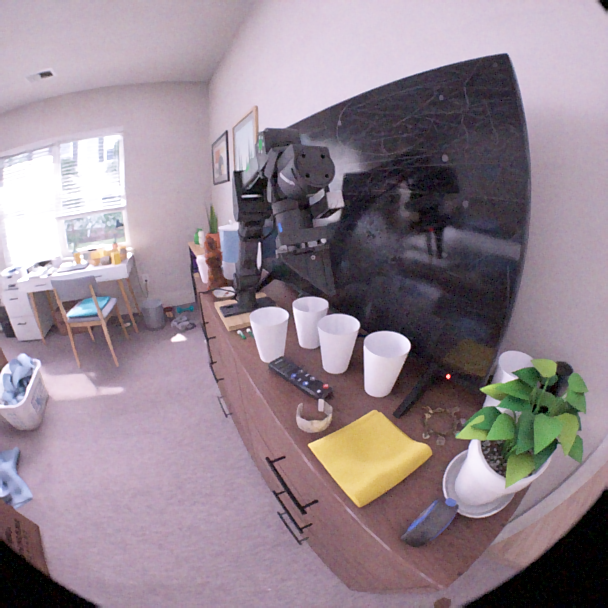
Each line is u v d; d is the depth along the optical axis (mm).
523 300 345
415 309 426
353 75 669
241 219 601
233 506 666
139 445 938
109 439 918
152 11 1022
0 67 656
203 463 901
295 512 437
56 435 783
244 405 663
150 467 811
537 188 294
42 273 1633
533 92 235
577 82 128
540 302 307
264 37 1137
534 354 307
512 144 219
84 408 1093
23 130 1550
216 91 2199
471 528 92
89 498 485
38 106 1575
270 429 448
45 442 688
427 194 373
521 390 155
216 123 2292
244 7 1196
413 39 436
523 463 88
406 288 443
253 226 628
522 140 203
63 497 404
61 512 305
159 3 957
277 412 407
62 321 1894
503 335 263
